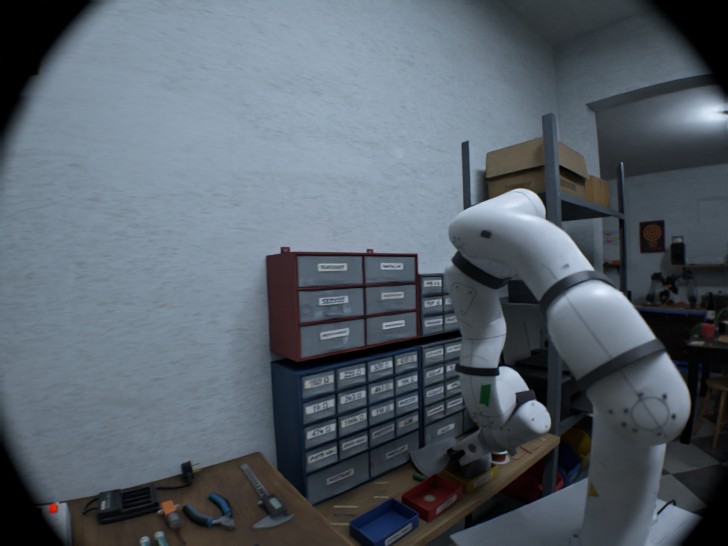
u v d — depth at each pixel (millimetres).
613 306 350
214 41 735
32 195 542
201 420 739
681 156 3587
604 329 351
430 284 972
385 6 1051
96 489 604
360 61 993
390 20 1065
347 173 972
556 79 1836
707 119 2520
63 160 572
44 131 545
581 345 364
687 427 2213
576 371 375
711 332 2374
